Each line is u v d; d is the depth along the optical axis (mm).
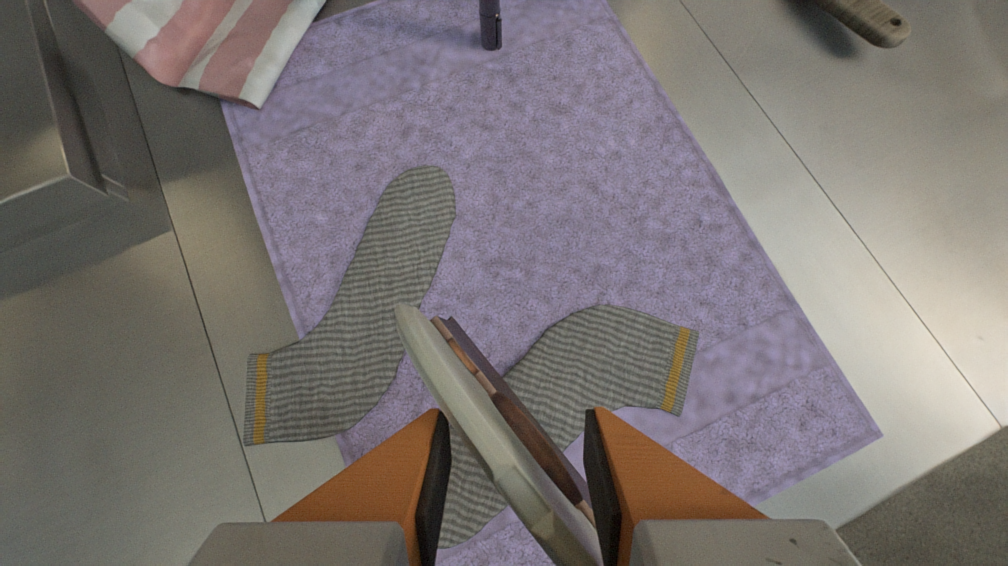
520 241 317
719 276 310
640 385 285
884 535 987
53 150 286
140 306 307
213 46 348
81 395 291
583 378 286
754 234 319
